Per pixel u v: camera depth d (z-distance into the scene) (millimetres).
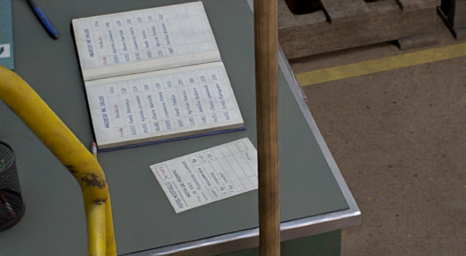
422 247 2744
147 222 1732
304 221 1727
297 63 3255
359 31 3237
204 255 1710
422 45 3288
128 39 2036
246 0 2129
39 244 1707
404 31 3274
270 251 1620
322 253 1796
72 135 1283
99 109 1903
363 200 2861
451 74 3200
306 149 1837
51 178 1807
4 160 1745
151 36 2041
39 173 1815
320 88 3174
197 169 1810
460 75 3196
